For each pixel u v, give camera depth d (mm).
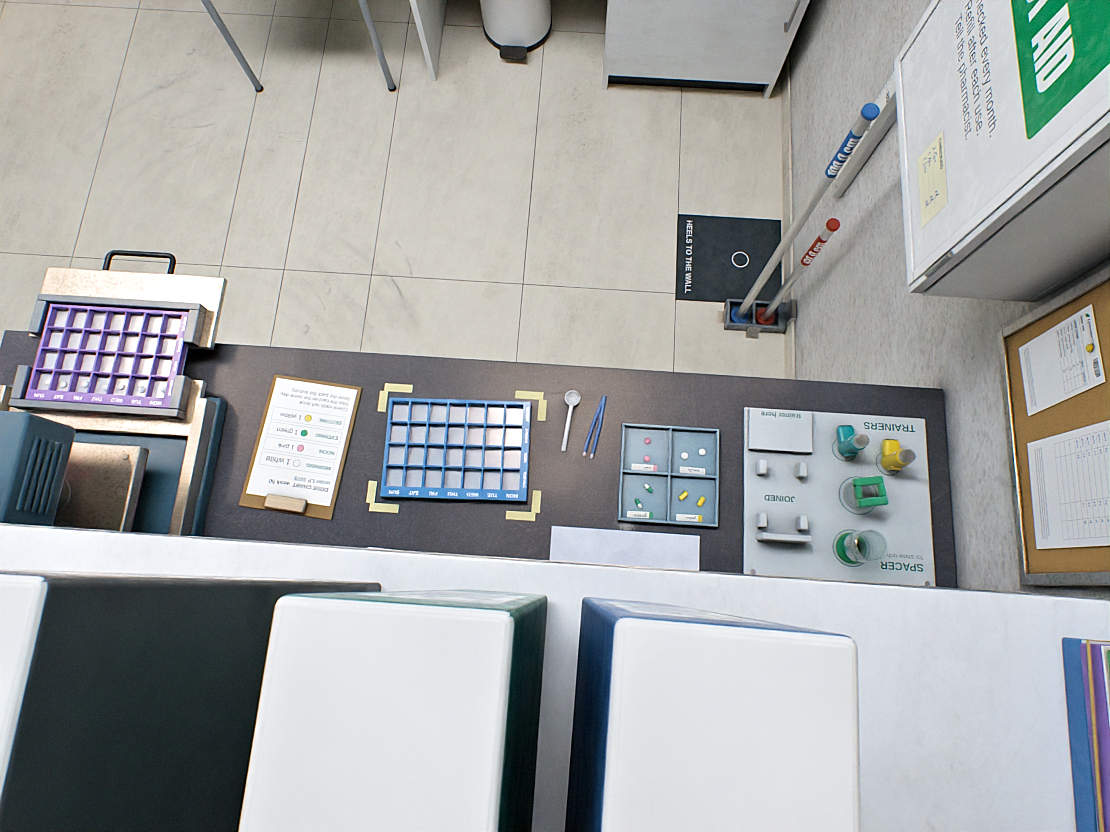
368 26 2172
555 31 2519
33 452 938
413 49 2501
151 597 197
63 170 2381
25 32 2522
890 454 1178
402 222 2329
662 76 2346
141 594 192
